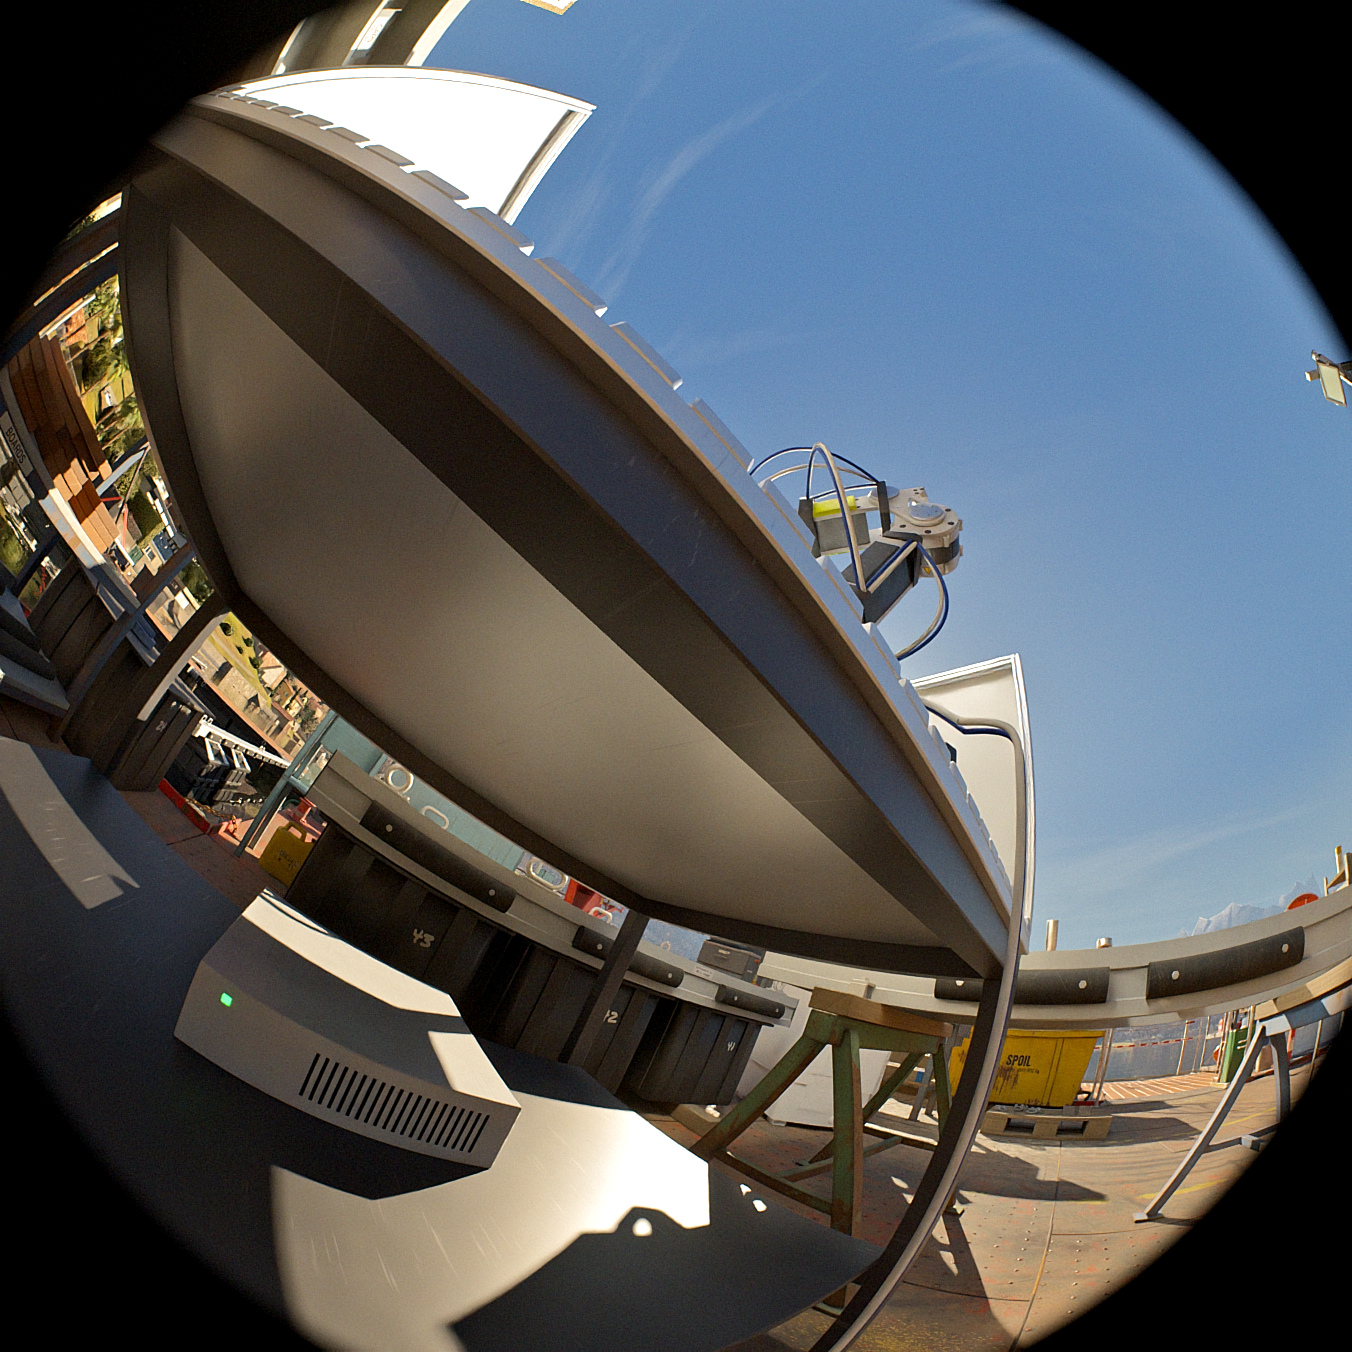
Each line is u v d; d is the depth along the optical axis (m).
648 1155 0.441
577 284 0.118
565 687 0.300
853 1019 0.646
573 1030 0.837
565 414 0.114
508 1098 0.328
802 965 0.891
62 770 0.204
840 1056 0.586
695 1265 0.179
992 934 0.301
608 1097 0.653
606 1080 0.998
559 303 0.109
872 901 0.415
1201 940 0.282
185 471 0.281
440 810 1.724
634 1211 0.271
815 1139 1.137
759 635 0.147
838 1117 0.493
